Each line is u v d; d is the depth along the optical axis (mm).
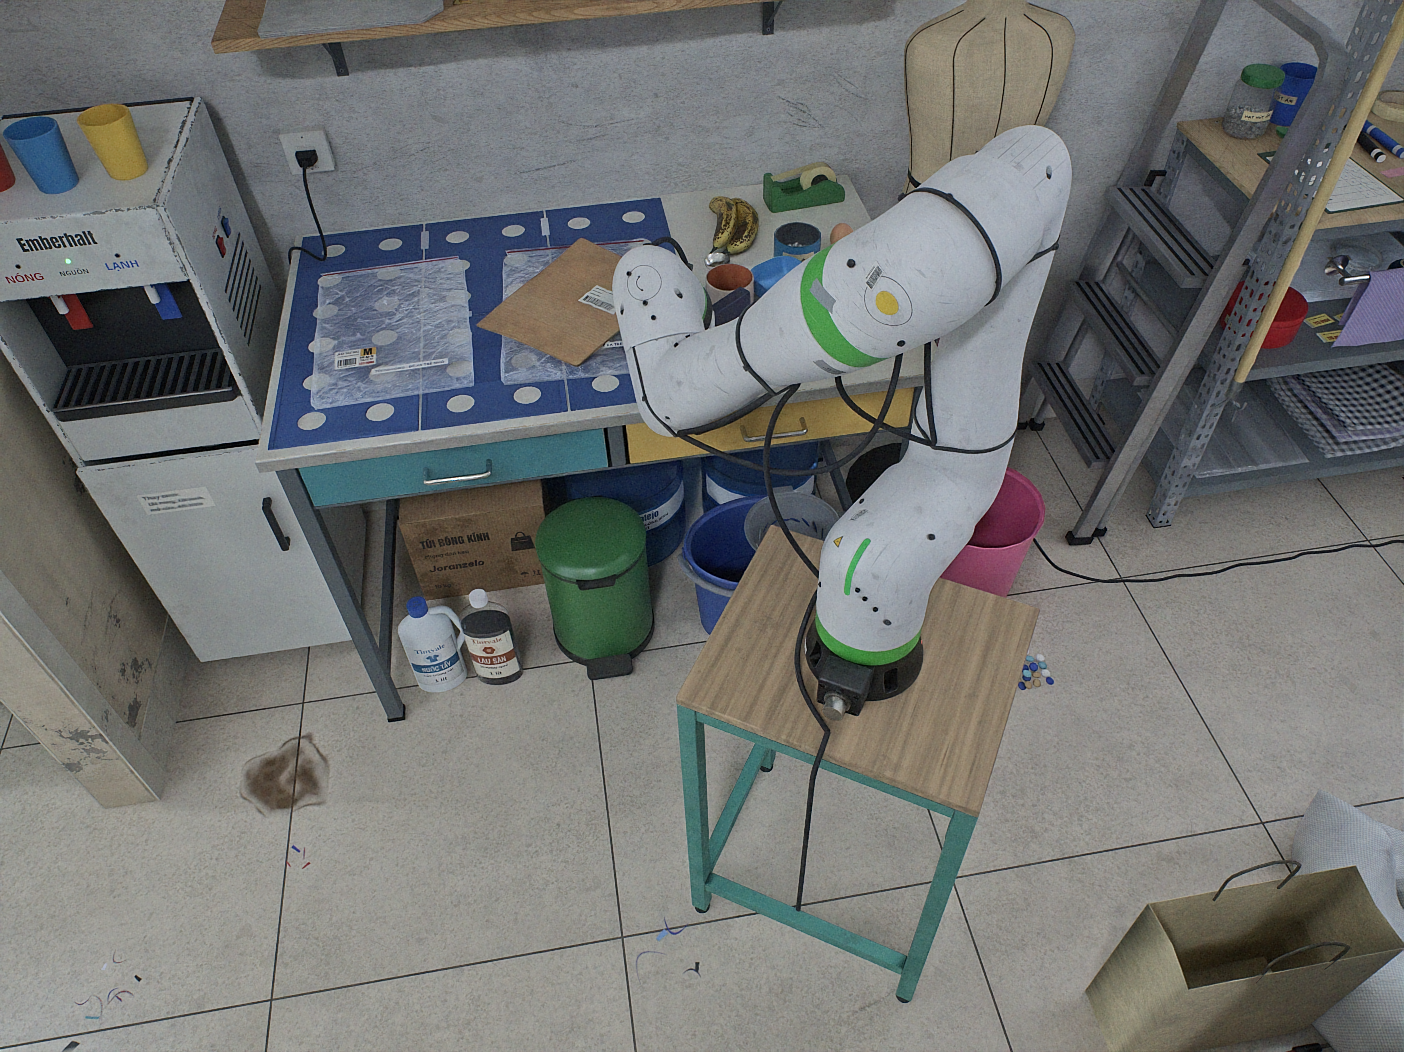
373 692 2181
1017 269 970
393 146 1896
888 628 1238
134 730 1966
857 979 1764
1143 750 2044
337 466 1619
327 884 1901
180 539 1946
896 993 1717
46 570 1737
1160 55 2019
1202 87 2084
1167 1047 1620
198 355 1792
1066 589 2320
